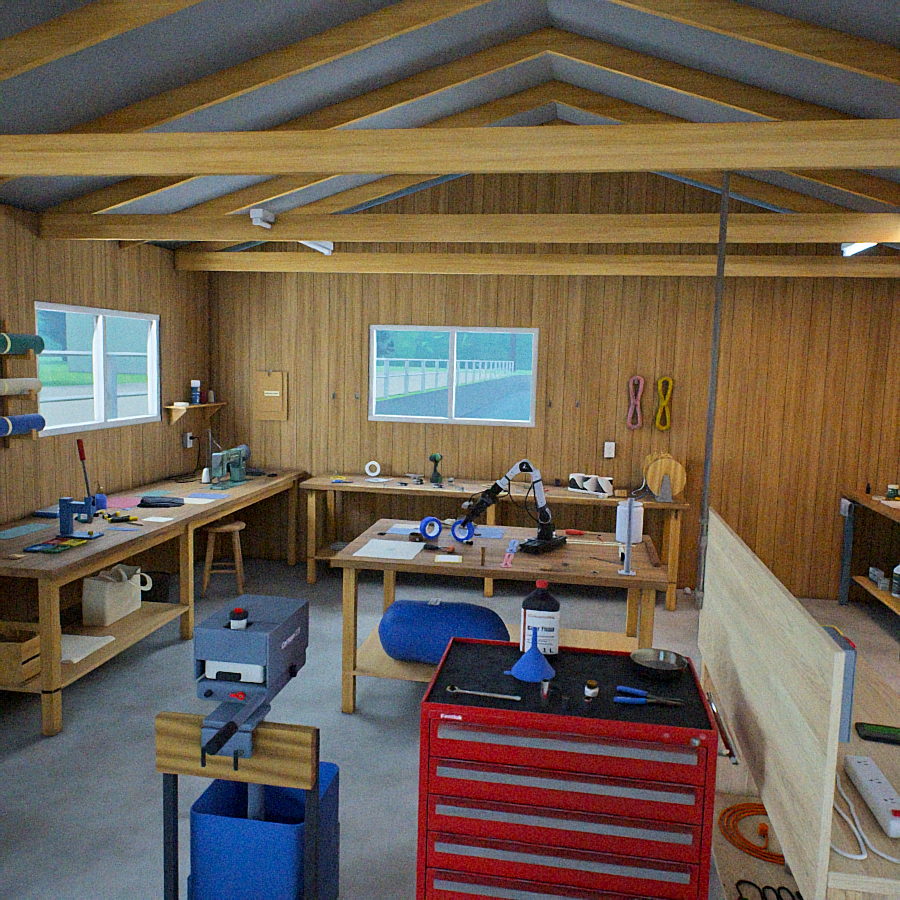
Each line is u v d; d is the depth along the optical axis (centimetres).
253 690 211.8
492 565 380.2
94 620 448.4
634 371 622.7
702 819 180.4
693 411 618.6
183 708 397.4
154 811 308.2
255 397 673.7
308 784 212.5
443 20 370.2
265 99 400.2
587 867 181.4
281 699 410.6
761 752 182.9
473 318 638.7
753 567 198.8
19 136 289.5
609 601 595.5
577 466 637.5
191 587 490.6
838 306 593.9
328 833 246.3
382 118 469.2
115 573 480.1
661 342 617.1
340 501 672.9
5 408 438.0
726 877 231.5
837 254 590.3
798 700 155.7
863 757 174.4
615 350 623.3
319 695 416.7
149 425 587.6
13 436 439.6
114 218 452.3
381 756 355.0
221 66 354.8
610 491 590.6
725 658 228.8
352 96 426.1
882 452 599.6
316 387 665.9
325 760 350.1
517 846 186.0
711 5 322.9
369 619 539.2
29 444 460.2
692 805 179.5
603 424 630.8
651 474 573.3
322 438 669.7
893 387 593.6
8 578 448.3
